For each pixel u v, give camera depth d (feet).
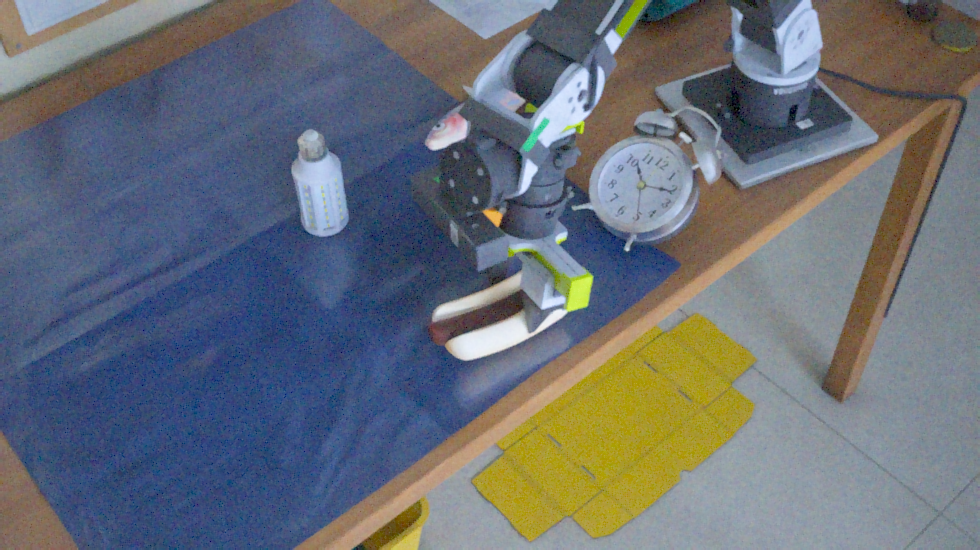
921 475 5.992
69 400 3.411
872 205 7.381
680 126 4.220
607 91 4.367
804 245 7.149
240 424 3.337
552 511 5.882
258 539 3.082
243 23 4.719
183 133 4.234
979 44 4.533
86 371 3.485
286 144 4.188
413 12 4.748
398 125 4.249
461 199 3.053
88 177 4.081
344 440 3.297
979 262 7.022
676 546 5.741
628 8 2.930
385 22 4.703
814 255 7.089
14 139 4.240
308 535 3.088
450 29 4.660
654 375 6.466
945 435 6.160
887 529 5.779
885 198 7.424
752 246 3.853
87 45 4.584
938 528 5.776
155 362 3.505
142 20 4.693
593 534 5.786
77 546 3.078
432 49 4.570
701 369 6.489
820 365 6.503
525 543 5.770
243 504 3.157
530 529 5.813
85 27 4.530
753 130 4.070
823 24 4.640
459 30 4.655
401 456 3.256
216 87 4.427
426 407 3.364
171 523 3.120
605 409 6.313
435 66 4.494
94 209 3.968
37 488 3.206
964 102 4.334
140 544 3.077
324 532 3.096
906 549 5.700
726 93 4.175
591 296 3.655
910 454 6.082
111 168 4.113
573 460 6.091
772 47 3.815
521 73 2.990
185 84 4.444
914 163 5.013
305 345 3.538
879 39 4.565
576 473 6.035
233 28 4.696
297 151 4.160
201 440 3.302
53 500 3.172
